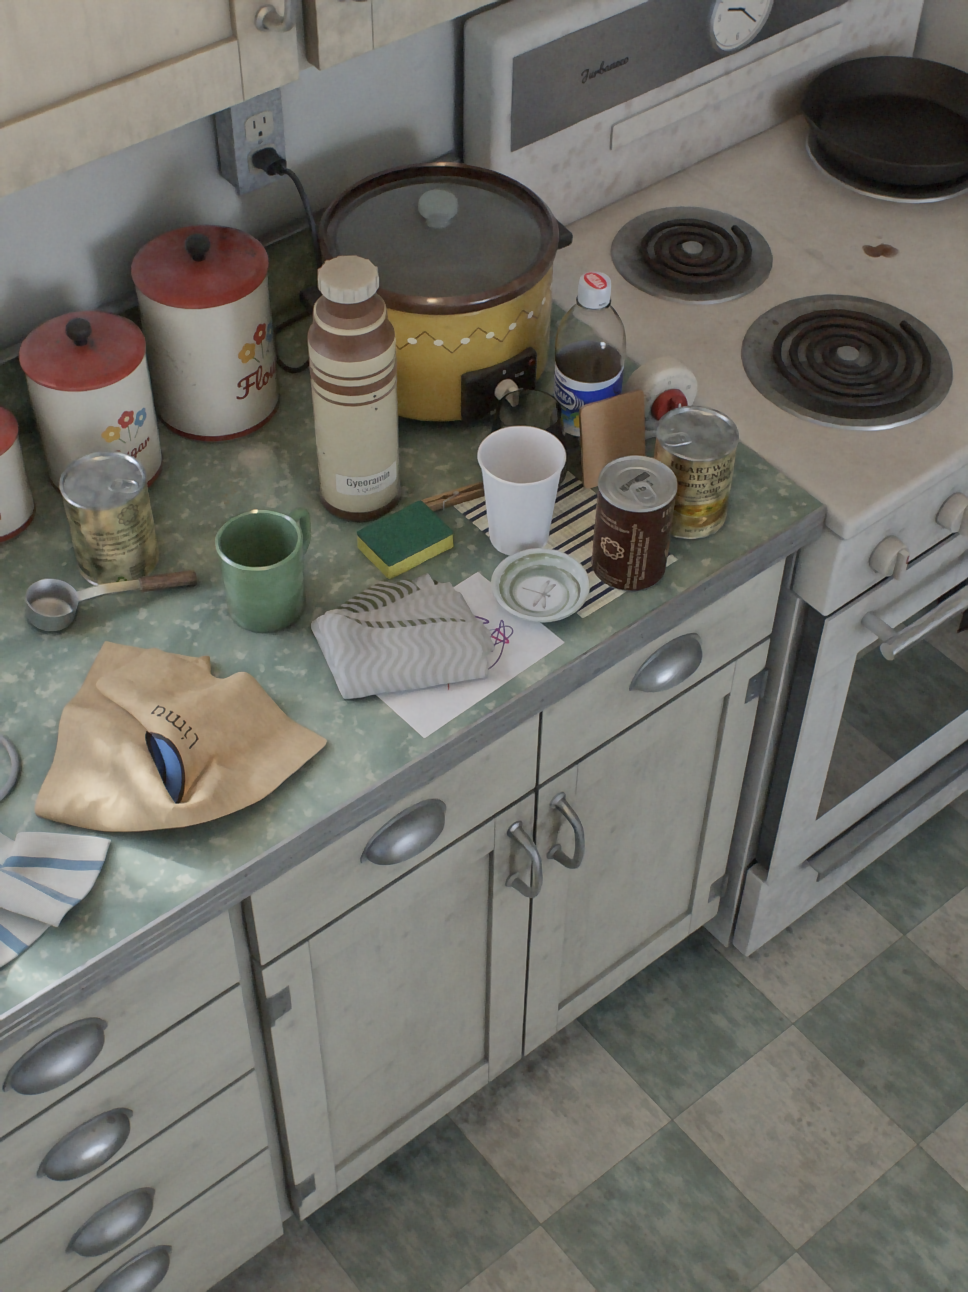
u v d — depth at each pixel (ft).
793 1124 7.751
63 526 5.951
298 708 5.433
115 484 5.591
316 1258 7.318
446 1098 7.237
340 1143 6.884
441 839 5.898
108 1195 5.860
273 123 6.047
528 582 5.766
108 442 5.818
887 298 6.887
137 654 5.566
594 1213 7.465
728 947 8.353
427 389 6.116
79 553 5.701
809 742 6.976
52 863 5.029
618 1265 7.317
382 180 6.345
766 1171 7.603
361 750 5.326
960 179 7.440
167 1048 5.543
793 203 7.309
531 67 6.504
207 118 6.033
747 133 7.612
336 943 5.853
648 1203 7.498
